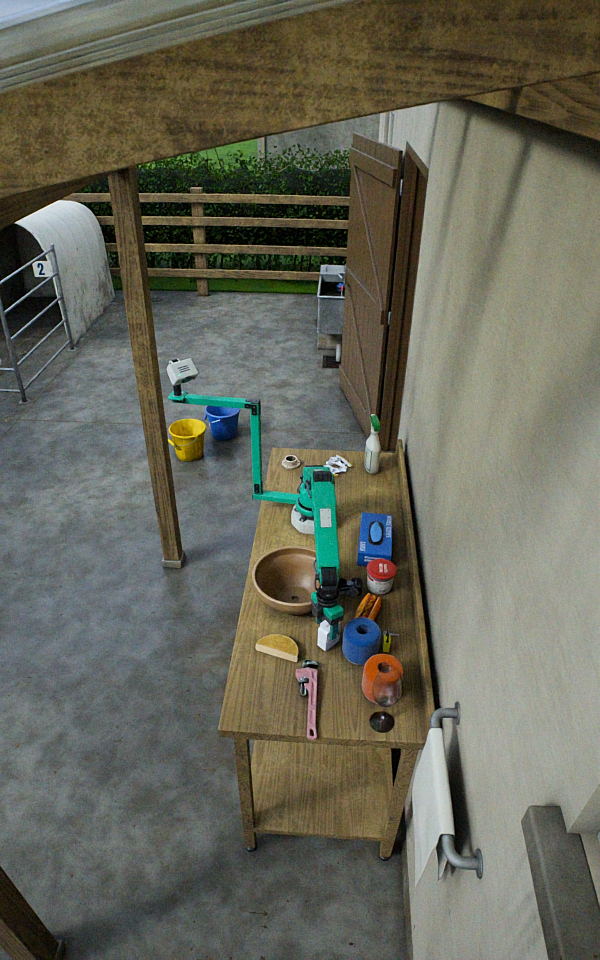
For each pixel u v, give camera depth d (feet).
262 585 6.824
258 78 1.405
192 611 10.598
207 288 23.785
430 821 4.335
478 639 4.398
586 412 2.705
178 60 1.392
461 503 5.243
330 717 5.719
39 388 17.412
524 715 3.290
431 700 5.579
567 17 1.290
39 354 19.364
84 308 20.793
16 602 10.664
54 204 20.747
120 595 10.870
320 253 22.594
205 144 1.498
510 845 3.340
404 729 5.618
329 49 1.361
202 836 7.475
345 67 1.381
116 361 18.927
